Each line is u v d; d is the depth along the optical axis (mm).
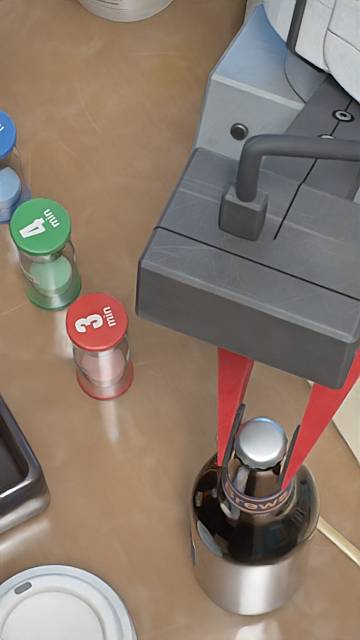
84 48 1089
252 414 1014
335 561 987
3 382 1022
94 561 989
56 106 1077
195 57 1086
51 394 1020
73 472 1005
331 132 588
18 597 904
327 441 1008
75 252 1047
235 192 528
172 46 1089
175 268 536
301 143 507
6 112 1076
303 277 537
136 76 1083
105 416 1015
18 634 901
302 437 755
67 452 1009
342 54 593
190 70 1084
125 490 1001
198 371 1023
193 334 558
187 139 1069
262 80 642
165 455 1007
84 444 1010
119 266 1044
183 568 987
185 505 998
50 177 1062
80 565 988
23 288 1040
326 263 539
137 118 1074
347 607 978
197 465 1005
